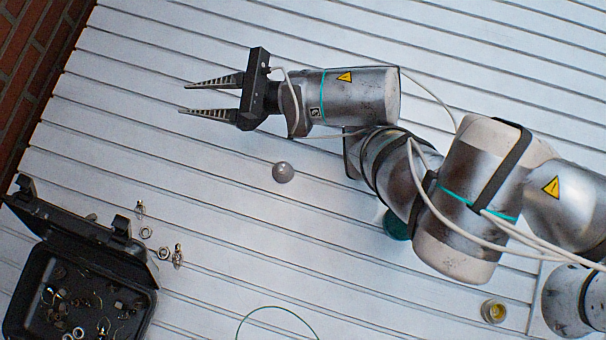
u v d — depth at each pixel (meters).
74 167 1.096
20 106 1.251
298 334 0.987
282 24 1.216
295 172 1.107
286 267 1.029
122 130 1.125
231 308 1.002
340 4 1.249
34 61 1.256
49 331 0.976
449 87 1.163
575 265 0.996
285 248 1.042
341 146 1.115
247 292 1.013
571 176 0.573
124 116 1.136
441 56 1.190
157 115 1.137
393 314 1.000
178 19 1.219
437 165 0.683
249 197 1.076
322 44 1.203
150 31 1.208
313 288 1.016
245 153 1.108
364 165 0.825
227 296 1.010
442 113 1.142
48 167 1.095
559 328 0.959
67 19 1.347
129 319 0.989
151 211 1.065
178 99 1.150
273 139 1.119
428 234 0.589
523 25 1.219
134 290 1.006
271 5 1.235
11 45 1.149
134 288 0.950
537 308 0.988
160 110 1.141
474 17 1.239
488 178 0.557
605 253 0.572
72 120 1.132
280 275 1.024
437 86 1.164
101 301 0.998
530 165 0.559
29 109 1.293
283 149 1.112
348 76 0.857
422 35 1.208
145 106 1.144
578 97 1.157
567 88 1.164
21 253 1.032
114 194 1.077
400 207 0.677
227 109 0.951
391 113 0.832
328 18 1.222
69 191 1.090
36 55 1.258
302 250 1.040
